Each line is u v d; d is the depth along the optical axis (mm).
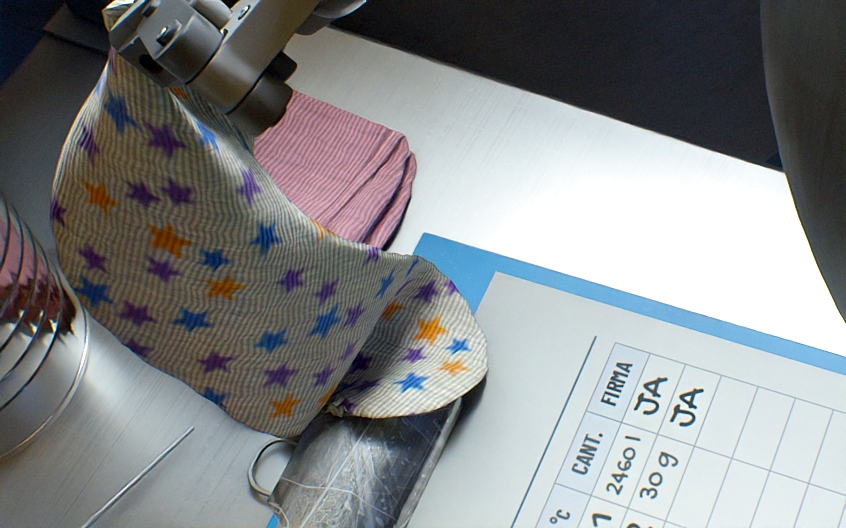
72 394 578
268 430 500
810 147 117
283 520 511
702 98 1096
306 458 522
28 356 545
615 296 568
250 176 420
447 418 541
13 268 529
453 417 543
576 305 567
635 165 607
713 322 556
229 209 416
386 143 611
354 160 607
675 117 1098
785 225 581
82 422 571
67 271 444
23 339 540
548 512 520
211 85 272
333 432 529
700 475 520
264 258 438
